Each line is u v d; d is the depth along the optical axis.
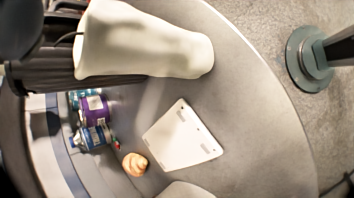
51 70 0.057
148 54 0.057
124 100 0.235
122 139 0.273
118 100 0.255
